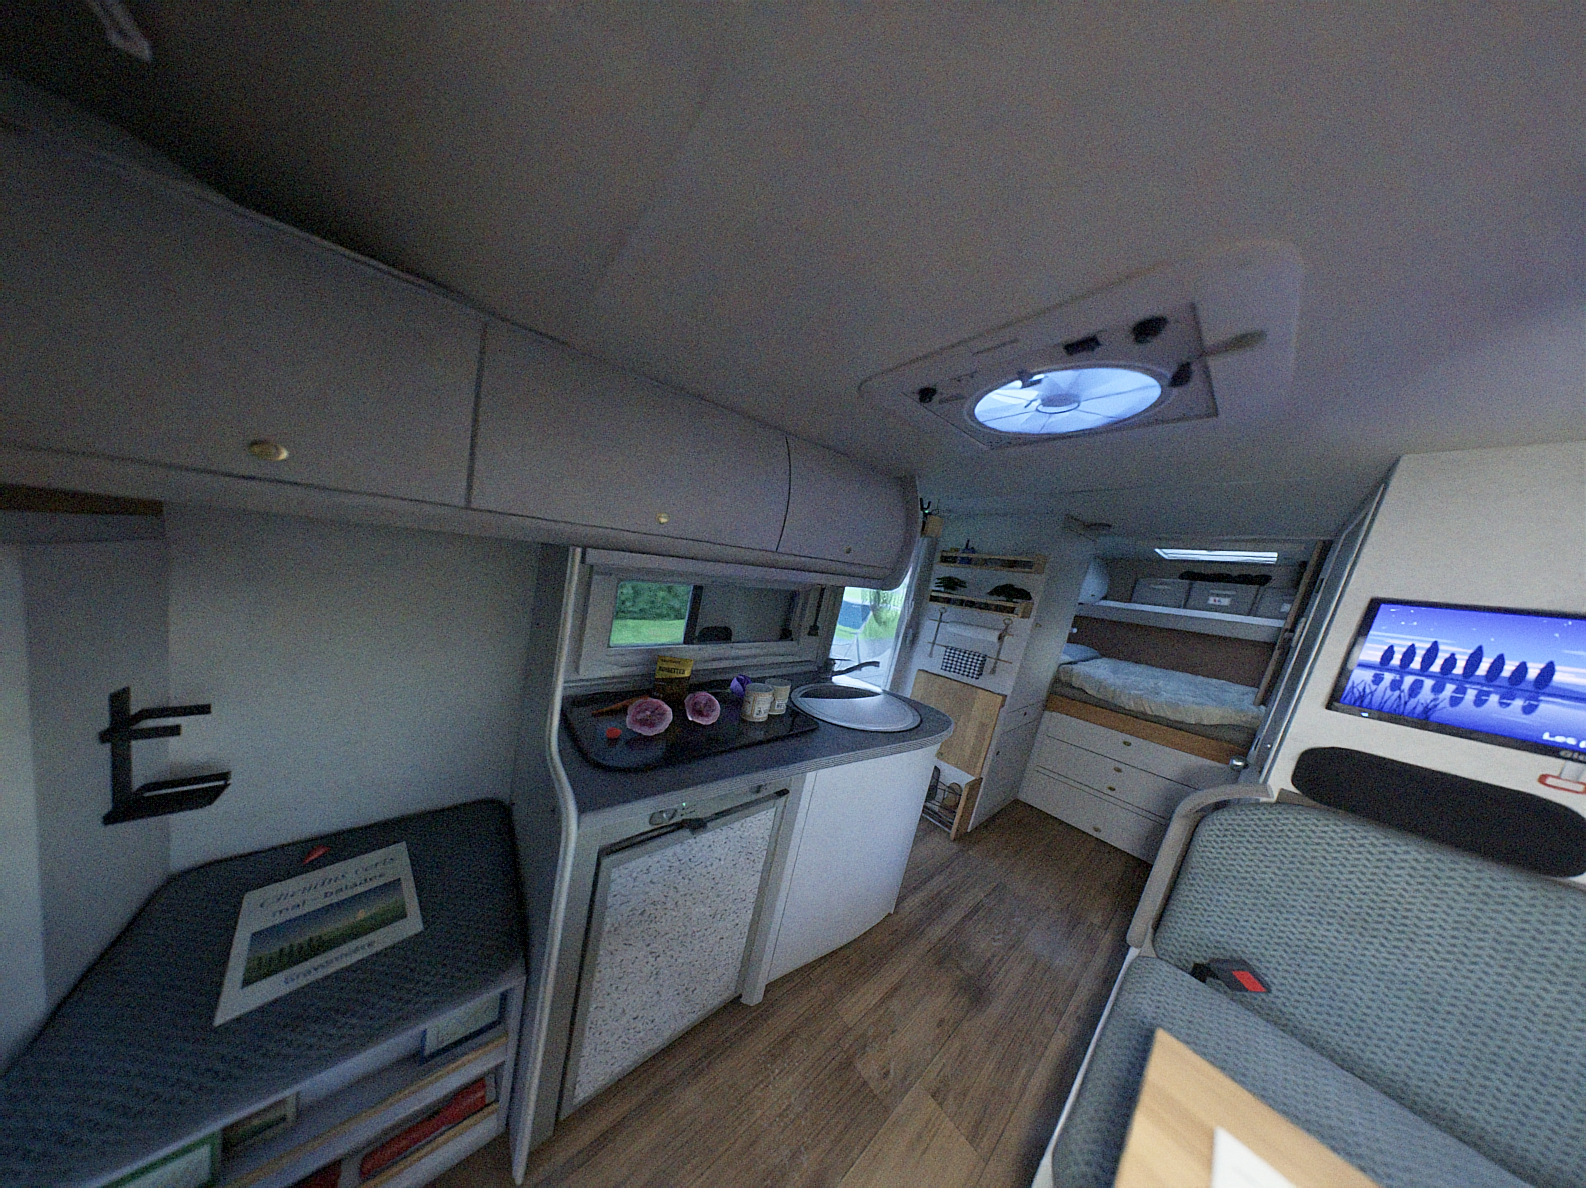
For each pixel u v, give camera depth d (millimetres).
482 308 615
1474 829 615
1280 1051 634
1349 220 331
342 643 820
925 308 498
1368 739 746
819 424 939
